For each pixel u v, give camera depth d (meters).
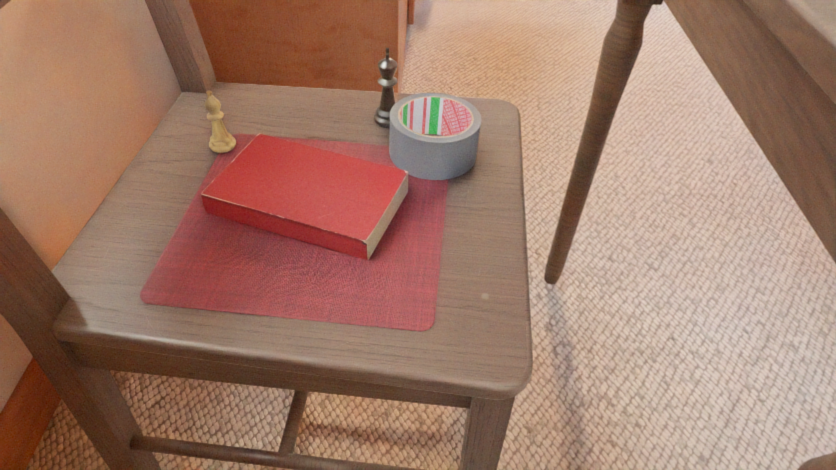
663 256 1.179
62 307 0.488
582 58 1.764
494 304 0.504
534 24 1.921
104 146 1.043
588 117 0.852
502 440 0.520
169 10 0.656
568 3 2.048
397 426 0.902
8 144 0.798
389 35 1.216
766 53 0.429
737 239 1.220
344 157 0.601
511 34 1.864
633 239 1.211
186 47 0.688
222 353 0.466
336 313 0.491
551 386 0.959
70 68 0.932
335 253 0.540
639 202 1.296
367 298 0.503
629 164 1.394
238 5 1.179
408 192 0.605
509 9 1.998
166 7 0.654
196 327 0.478
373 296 0.505
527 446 0.884
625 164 1.393
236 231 0.557
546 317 1.060
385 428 0.899
